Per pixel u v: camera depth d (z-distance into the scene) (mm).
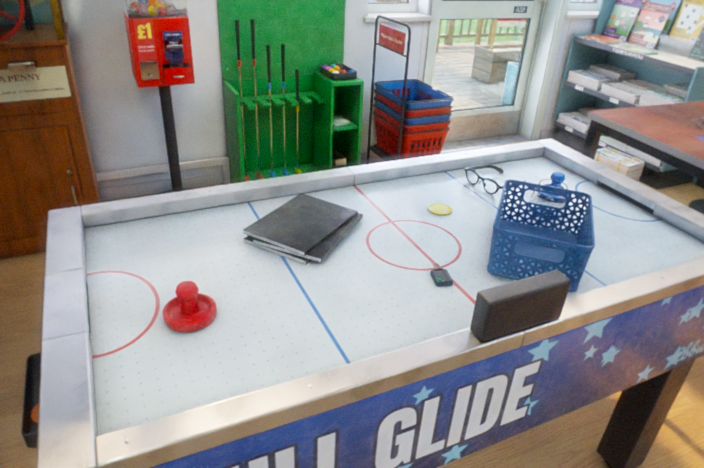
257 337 943
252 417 749
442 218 1356
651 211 1506
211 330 952
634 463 1568
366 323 990
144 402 805
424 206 1409
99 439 703
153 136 2917
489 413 1017
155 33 2369
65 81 2197
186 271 1104
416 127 3035
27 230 2418
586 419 1791
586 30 3854
